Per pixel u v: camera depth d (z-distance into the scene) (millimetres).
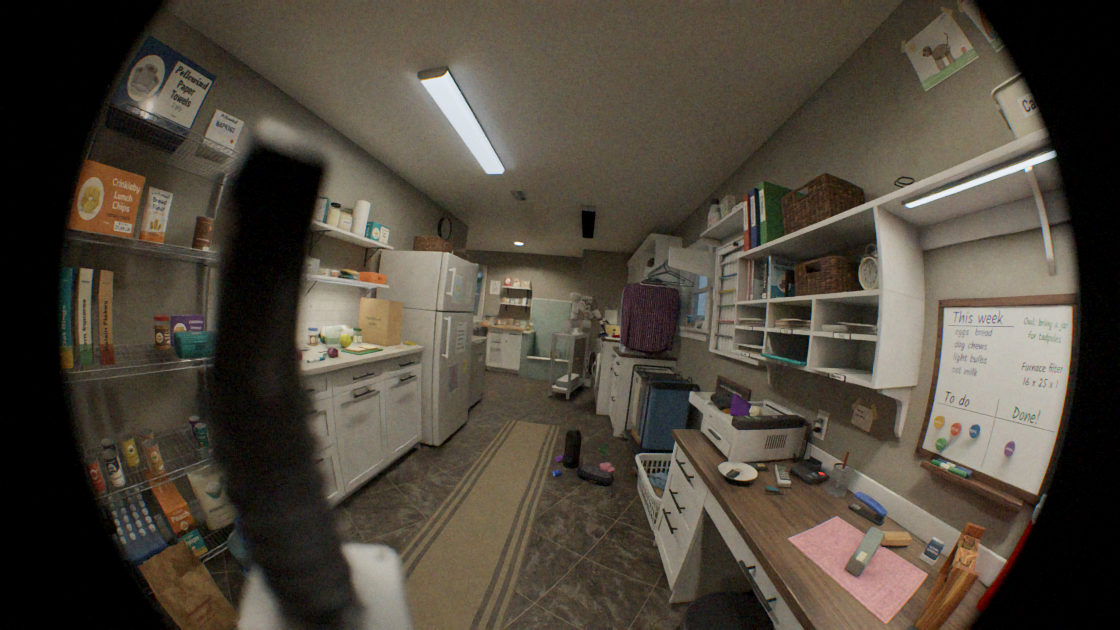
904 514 341
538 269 6084
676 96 1206
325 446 1123
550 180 2477
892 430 514
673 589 890
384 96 1229
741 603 519
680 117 1375
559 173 2323
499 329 5593
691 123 1407
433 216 3165
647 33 835
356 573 63
